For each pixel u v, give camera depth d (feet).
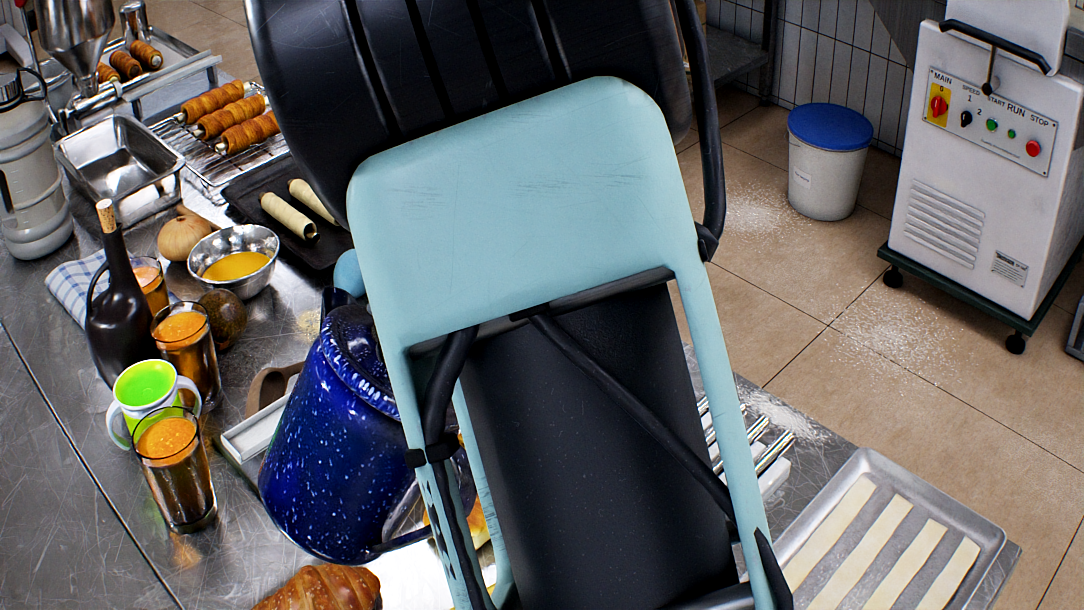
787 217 10.258
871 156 11.288
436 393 0.767
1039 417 7.693
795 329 8.783
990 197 7.973
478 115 0.742
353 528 2.303
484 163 0.735
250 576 3.250
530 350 0.777
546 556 0.798
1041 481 7.116
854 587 3.108
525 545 0.814
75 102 5.701
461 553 0.776
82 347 4.268
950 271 8.606
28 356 4.224
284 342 4.259
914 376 8.207
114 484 3.588
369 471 2.235
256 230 4.651
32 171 4.624
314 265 4.686
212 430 3.827
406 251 0.749
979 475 7.237
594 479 0.775
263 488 2.365
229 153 5.460
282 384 3.883
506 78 0.724
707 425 3.669
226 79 6.562
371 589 3.113
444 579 3.240
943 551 3.190
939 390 8.047
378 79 0.742
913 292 9.159
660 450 0.788
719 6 12.420
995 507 6.958
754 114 12.165
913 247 8.838
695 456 0.744
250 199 5.215
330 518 2.281
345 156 0.756
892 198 10.531
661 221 0.724
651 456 0.784
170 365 3.595
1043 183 7.491
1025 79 7.254
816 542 3.258
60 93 6.192
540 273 0.734
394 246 0.750
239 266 4.601
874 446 7.577
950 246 8.487
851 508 3.367
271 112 5.588
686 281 0.730
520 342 0.779
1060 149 7.236
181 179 5.466
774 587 0.739
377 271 0.760
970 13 7.371
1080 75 6.937
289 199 5.194
